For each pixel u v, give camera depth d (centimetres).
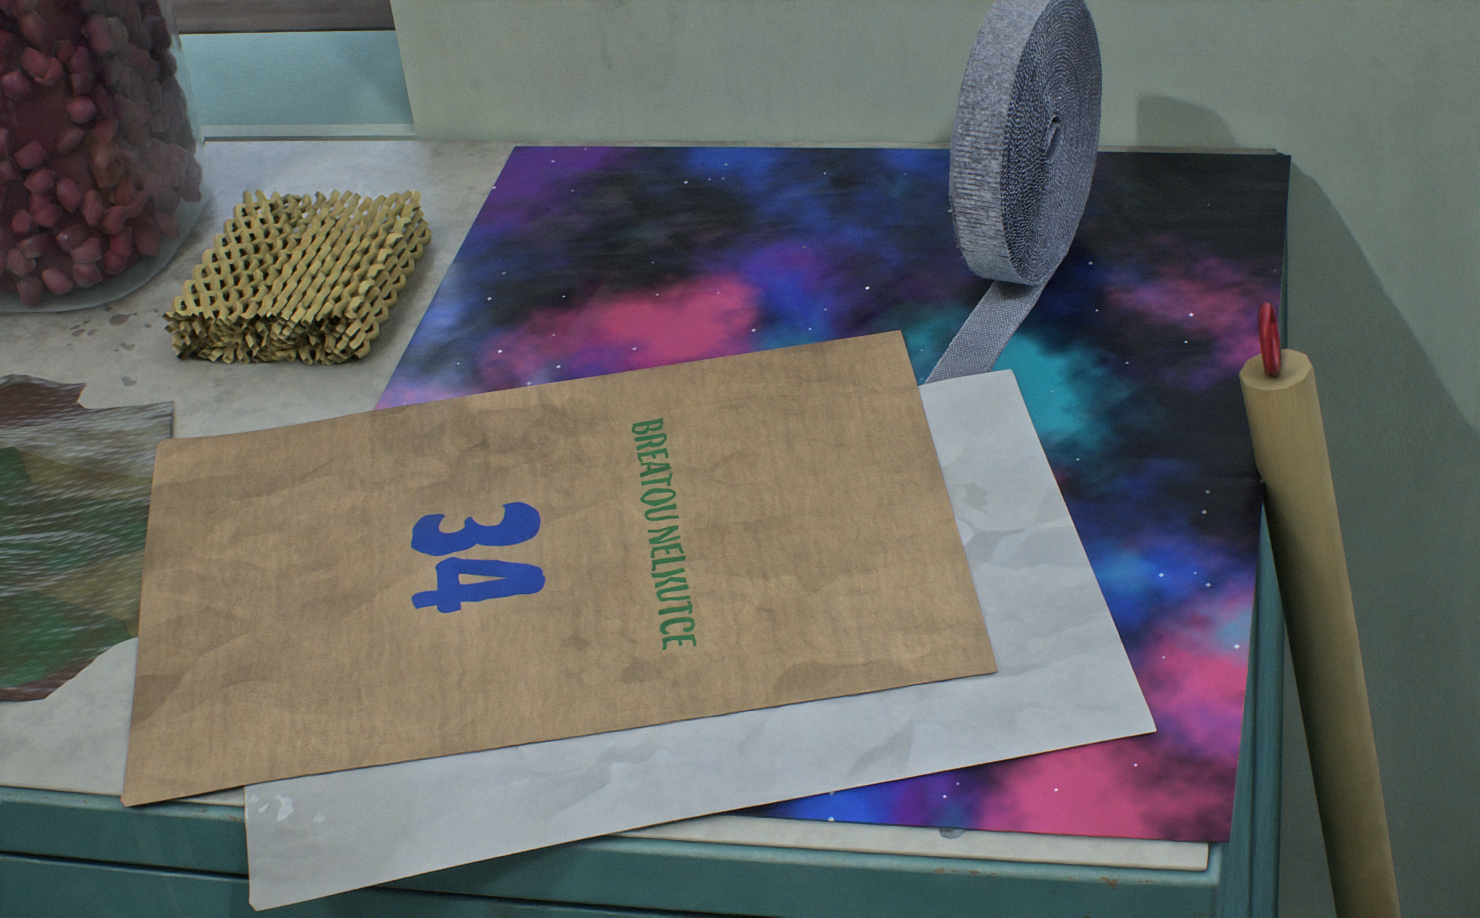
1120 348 99.6
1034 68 98.4
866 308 103.5
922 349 100.9
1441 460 118.3
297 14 130.5
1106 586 88.6
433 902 85.3
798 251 107.4
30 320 110.0
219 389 104.2
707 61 113.8
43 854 87.8
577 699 86.5
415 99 117.9
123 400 104.3
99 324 109.1
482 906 84.9
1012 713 83.9
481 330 105.2
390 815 83.4
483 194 114.1
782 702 85.4
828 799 81.9
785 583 90.2
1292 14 107.0
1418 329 114.5
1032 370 99.0
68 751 87.6
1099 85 105.5
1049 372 98.8
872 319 102.9
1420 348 115.0
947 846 79.9
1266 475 91.9
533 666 88.1
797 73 113.3
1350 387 117.0
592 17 113.7
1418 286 113.2
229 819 84.7
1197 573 88.6
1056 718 83.5
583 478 96.2
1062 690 84.6
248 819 84.0
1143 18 108.5
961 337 101.0
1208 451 93.9
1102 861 78.7
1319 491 91.9
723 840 81.2
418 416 100.6
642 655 88.0
